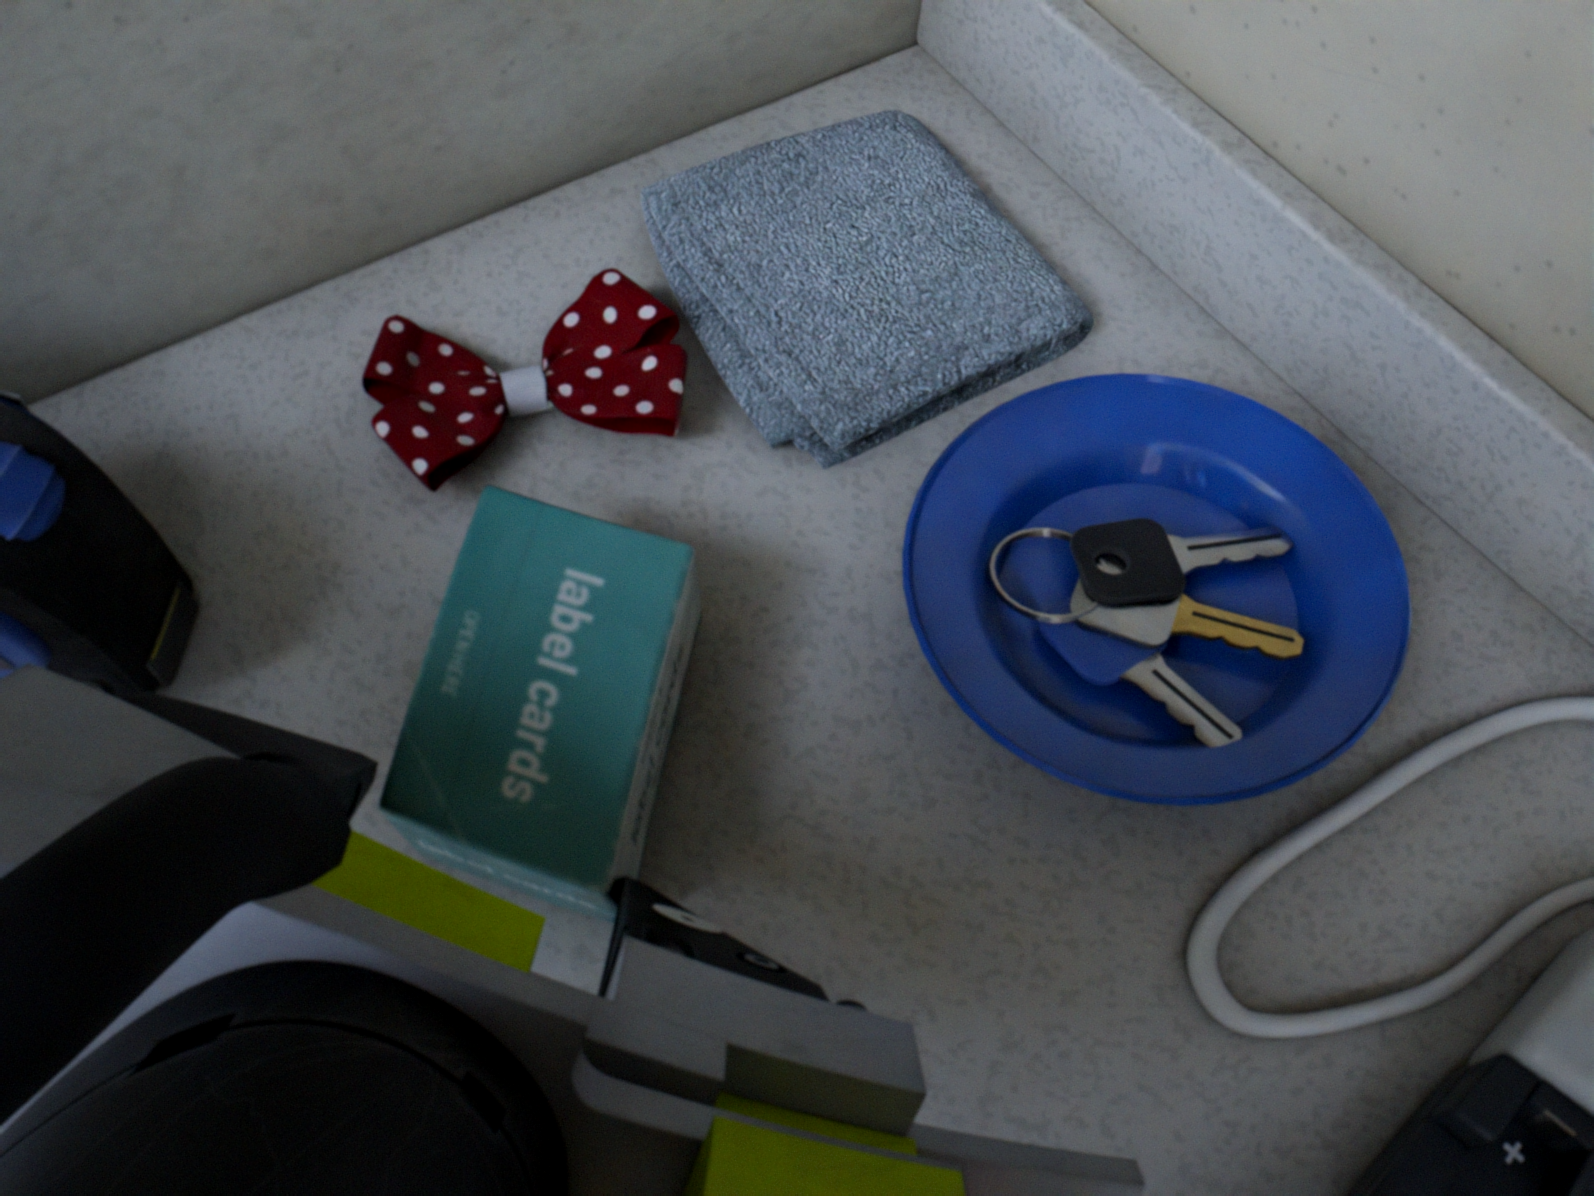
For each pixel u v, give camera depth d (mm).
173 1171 80
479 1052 99
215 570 230
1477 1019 216
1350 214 335
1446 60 300
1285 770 247
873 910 220
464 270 321
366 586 244
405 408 271
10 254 223
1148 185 368
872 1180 105
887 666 268
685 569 243
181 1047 91
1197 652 281
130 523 198
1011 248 357
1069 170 391
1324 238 328
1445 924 237
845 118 397
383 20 284
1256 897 238
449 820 183
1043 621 273
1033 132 398
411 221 321
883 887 225
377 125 297
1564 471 293
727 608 269
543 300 321
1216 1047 206
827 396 308
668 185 344
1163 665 271
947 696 265
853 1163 107
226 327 282
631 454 294
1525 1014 201
